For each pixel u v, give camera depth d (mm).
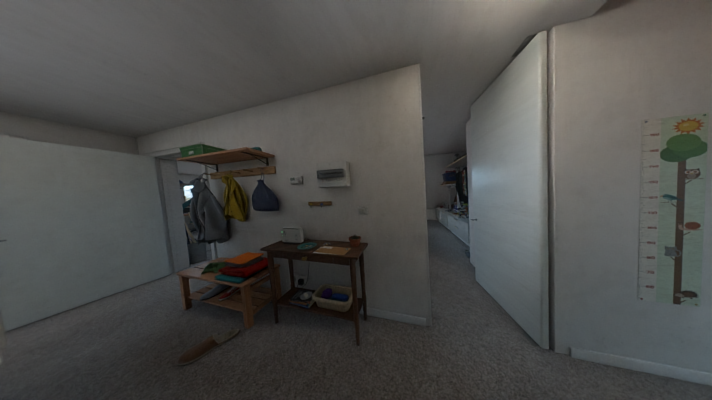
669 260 680
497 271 1160
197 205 1307
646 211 690
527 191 867
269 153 1288
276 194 1296
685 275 669
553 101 758
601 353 763
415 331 971
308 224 1224
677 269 675
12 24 649
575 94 731
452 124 1799
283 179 1265
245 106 1294
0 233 1074
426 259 985
